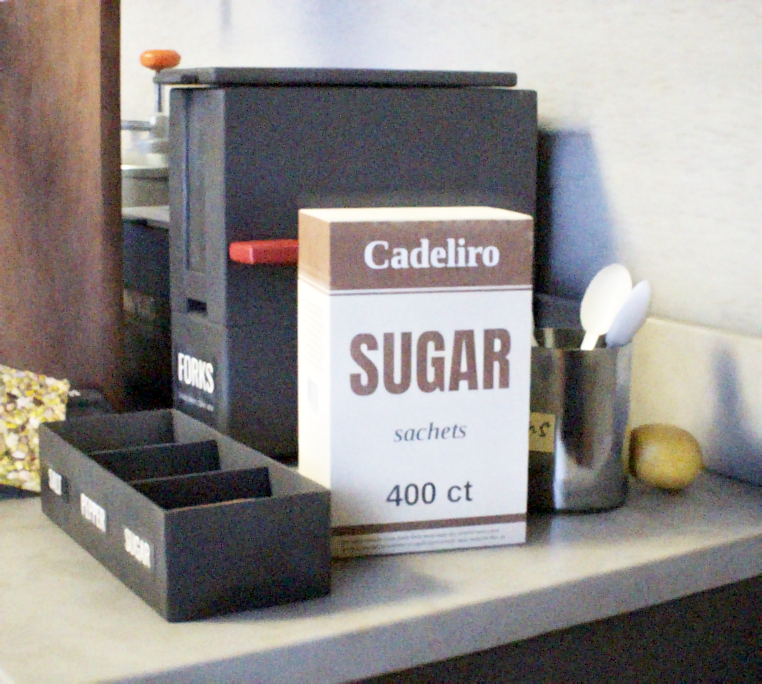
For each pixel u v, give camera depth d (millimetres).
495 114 1093
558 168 1165
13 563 803
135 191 1450
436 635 742
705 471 1018
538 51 1172
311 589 753
